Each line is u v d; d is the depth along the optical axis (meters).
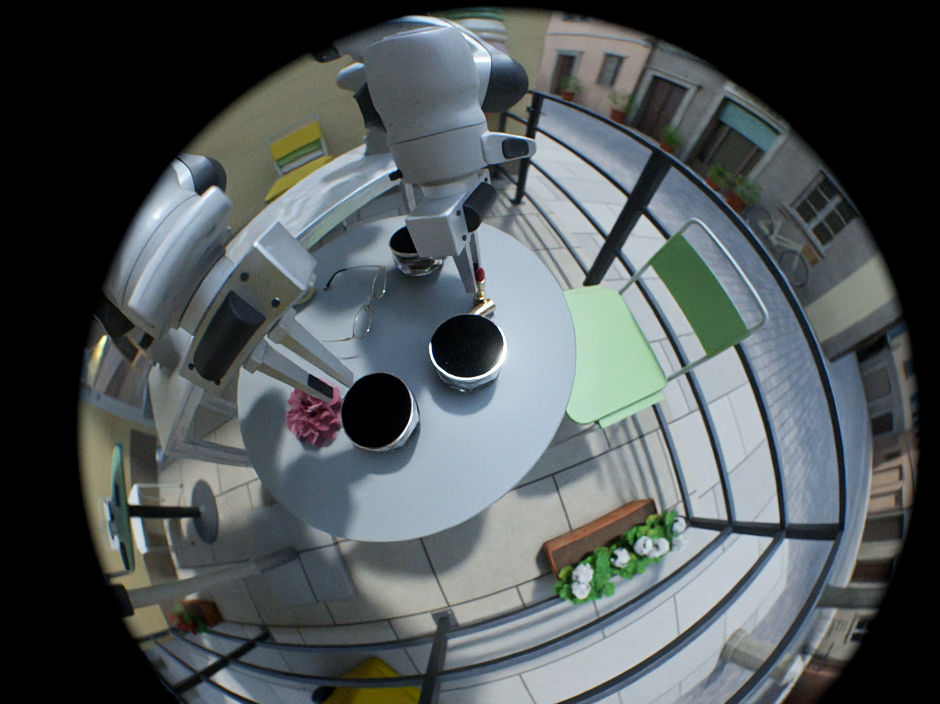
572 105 0.468
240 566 0.502
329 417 0.297
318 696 0.577
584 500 1.066
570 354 0.360
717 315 0.478
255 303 0.097
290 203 0.360
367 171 0.390
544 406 0.342
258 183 0.625
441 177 0.144
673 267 0.534
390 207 1.331
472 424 0.329
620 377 0.673
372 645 0.726
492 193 0.201
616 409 0.654
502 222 1.349
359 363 0.332
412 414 0.269
